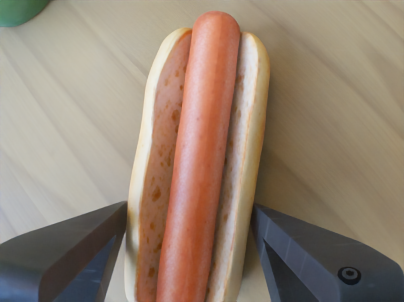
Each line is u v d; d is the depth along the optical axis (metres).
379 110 0.157
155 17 0.169
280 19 0.165
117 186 0.161
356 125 0.157
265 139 0.159
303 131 0.159
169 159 0.141
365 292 0.067
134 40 0.168
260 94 0.128
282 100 0.161
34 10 0.168
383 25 0.162
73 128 0.166
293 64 0.162
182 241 0.121
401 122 0.156
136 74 0.166
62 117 0.167
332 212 0.154
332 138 0.157
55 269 0.075
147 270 0.129
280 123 0.160
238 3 0.167
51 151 0.165
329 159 0.156
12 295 0.065
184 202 0.124
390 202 0.152
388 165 0.154
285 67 0.162
